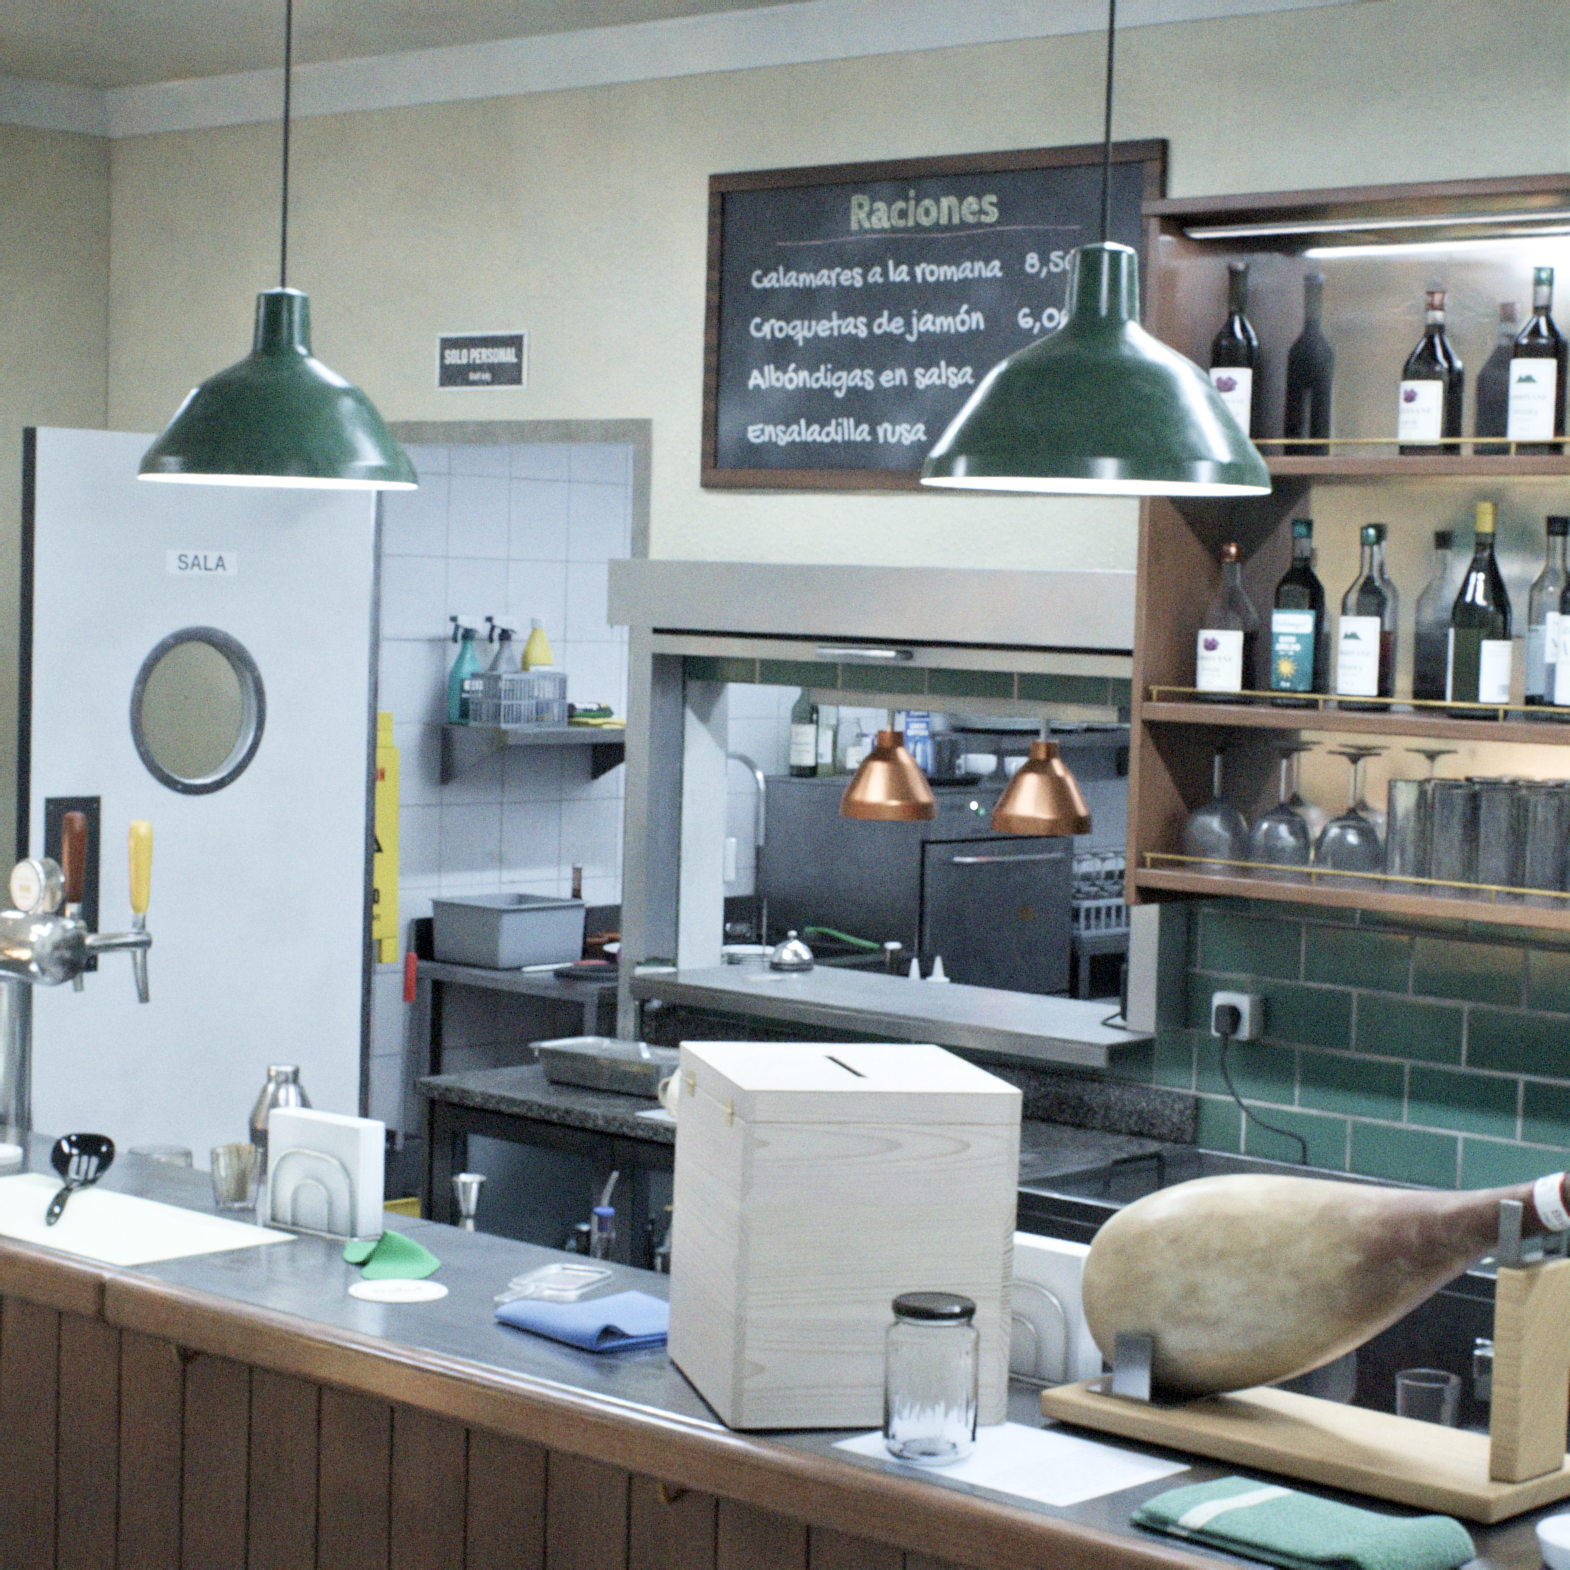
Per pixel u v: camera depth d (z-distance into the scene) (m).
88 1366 4.022
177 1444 3.909
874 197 5.900
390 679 8.091
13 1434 4.131
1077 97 5.612
